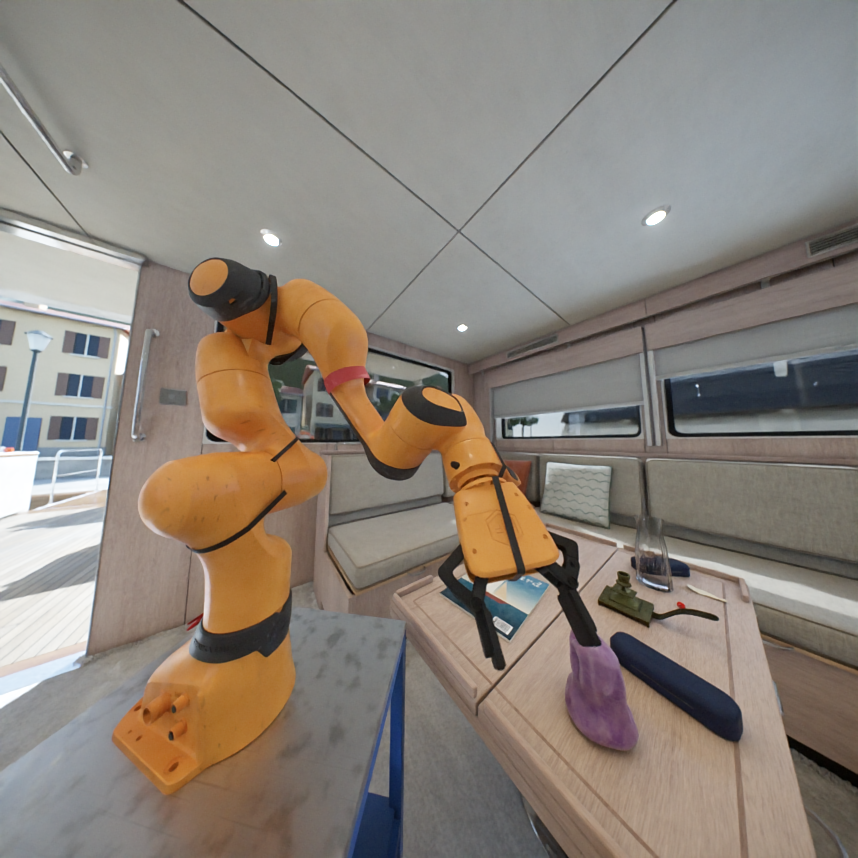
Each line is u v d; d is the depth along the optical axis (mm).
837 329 955
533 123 639
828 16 467
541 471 1826
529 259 1117
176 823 225
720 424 2484
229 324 375
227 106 609
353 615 503
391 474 362
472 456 305
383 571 955
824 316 980
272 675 322
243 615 304
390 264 1156
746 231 954
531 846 510
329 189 813
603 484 1398
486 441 332
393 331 1856
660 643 474
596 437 1723
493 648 190
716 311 1196
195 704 276
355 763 270
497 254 1089
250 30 494
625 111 612
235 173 764
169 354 1158
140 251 1081
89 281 1511
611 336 1564
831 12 462
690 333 1267
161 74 555
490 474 301
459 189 810
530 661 434
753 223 918
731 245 1022
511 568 221
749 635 494
